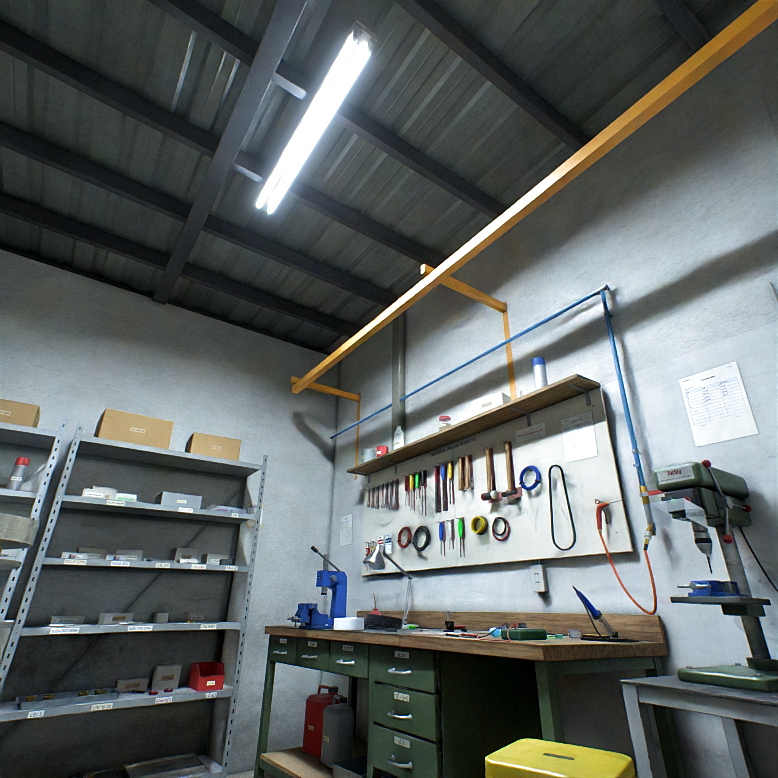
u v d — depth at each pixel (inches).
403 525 129.93
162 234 136.58
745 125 82.51
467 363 122.97
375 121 104.66
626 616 77.17
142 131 107.89
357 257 145.32
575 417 93.40
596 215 103.28
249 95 94.08
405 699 76.14
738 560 63.49
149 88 99.26
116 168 117.83
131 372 144.86
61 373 134.41
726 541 58.45
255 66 89.24
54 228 128.54
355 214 126.63
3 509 118.12
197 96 100.45
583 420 91.79
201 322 163.09
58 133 109.00
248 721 132.89
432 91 99.32
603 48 91.79
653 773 51.24
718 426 73.99
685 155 89.97
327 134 107.50
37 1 87.22
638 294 90.46
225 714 130.33
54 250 143.59
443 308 141.52
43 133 110.03
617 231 97.88
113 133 108.55
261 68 89.53
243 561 145.35
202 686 116.14
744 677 51.42
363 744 118.58
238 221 131.54
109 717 116.94
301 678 144.19
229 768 127.19
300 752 111.93
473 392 121.51
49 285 140.20
